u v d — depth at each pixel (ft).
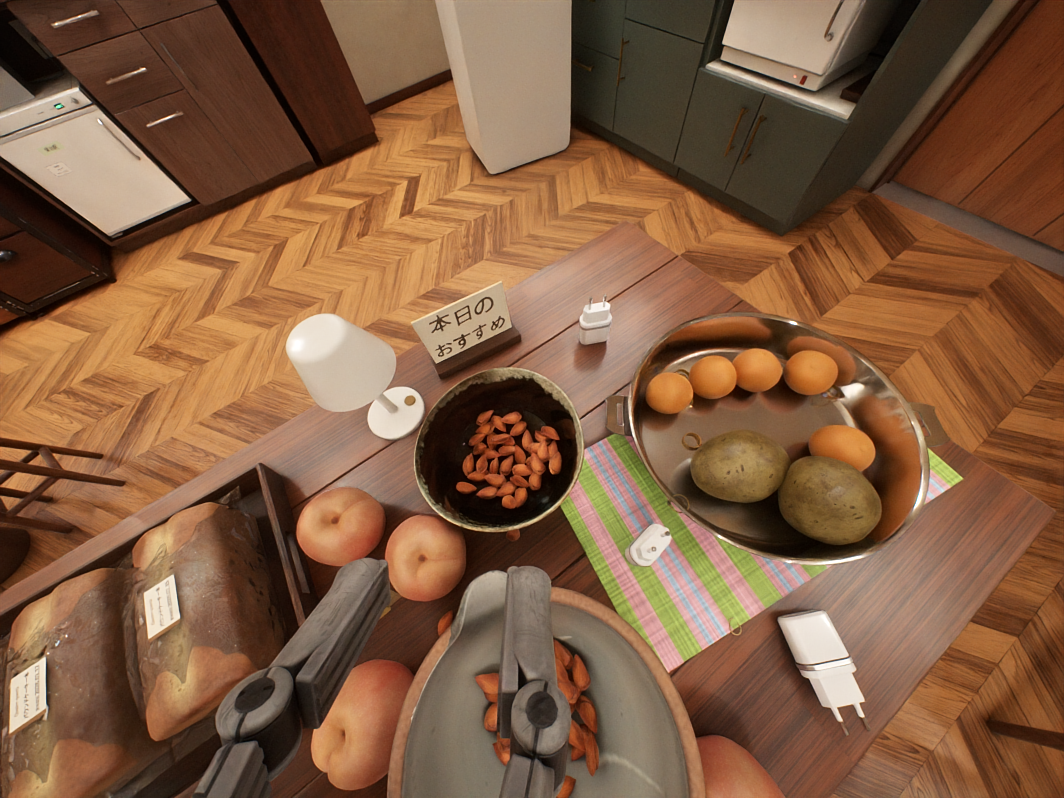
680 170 5.779
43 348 5.448
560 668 0.937
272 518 1.207
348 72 6.292
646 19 4.720
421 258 5.587
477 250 5.549
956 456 1.206
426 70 8.125
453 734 0.860
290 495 1.371
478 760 0.885
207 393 4.725
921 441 1.063
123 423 4.624
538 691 0.226
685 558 1.134
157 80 5.177
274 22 5.405
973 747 2.536
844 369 1.264
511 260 5.368
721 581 1.095
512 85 5.410
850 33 3.484
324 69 6.086
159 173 5.865
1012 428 3.533
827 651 0.940
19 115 4.748
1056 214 4.323
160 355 5.138
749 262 4.892
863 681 0.961
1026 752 2.500
